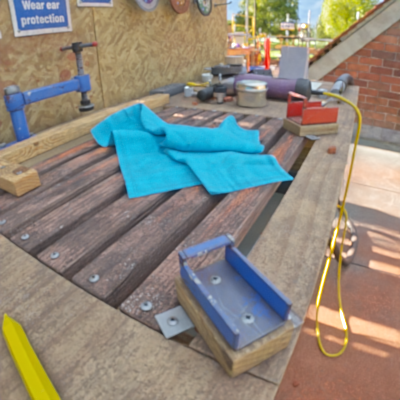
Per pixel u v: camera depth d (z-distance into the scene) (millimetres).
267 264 229
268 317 155
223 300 167
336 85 835
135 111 518
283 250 243
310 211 294
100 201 325
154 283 214
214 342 151
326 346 934
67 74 628
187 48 1030
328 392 779
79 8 597
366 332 962
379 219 1607
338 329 992
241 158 381
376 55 2313
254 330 148
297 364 884
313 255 235
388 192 1889
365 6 45861
